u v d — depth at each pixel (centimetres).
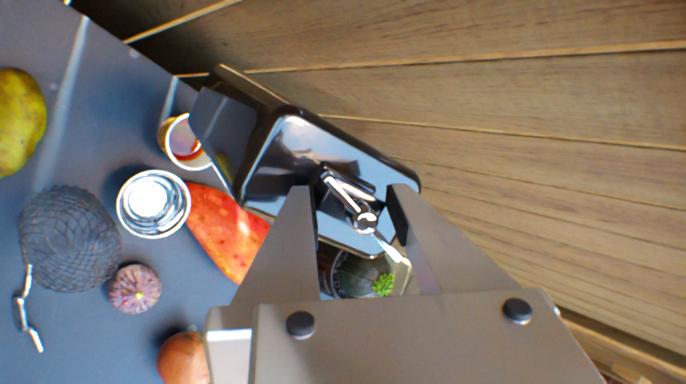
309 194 18.2
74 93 47.4
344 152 20.3
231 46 54.8
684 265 48.5
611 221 47.1
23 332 48.9
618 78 26.0
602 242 54.8
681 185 33.6
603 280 72.1
